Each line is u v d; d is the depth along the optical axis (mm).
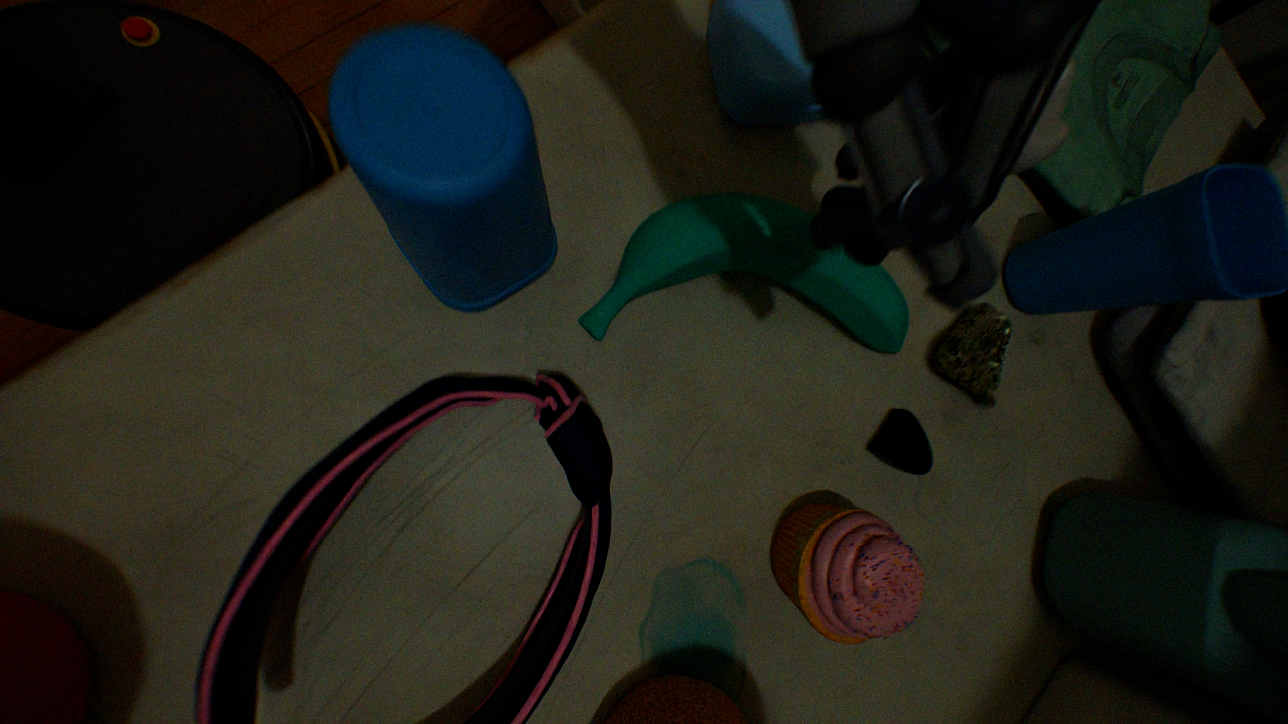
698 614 226
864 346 266
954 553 272
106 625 165
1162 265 220
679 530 227
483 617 199
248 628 146
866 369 265
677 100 246
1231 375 283
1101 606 248
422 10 1079
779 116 252
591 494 167
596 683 210
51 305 652
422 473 197
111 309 670
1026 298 288
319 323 191
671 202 240
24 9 671
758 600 235
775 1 230
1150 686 307
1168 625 221
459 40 119
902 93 94
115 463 170
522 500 208
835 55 94
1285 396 316
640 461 224
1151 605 229
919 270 116
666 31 247
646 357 229
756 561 237
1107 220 242
